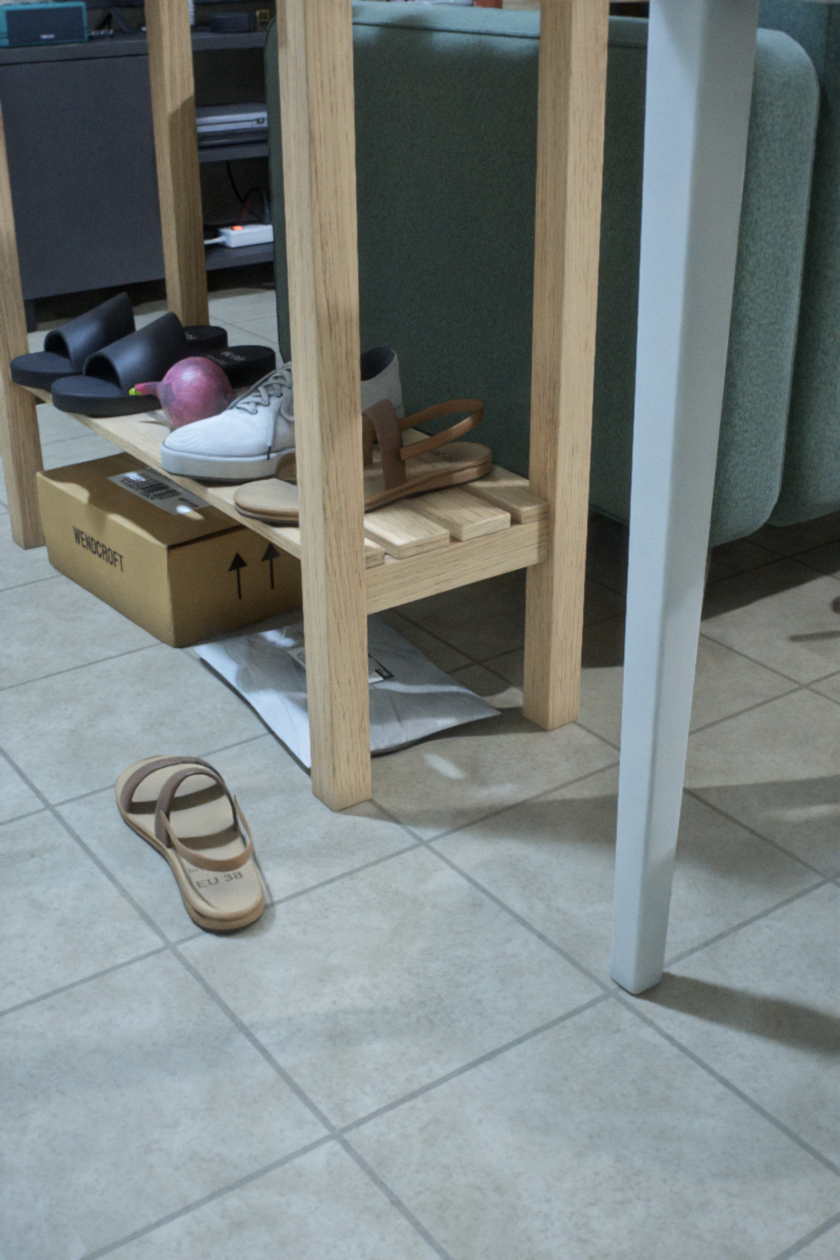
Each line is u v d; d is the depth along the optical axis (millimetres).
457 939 1072
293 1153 885
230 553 1504
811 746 1317
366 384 1362
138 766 1263
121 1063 956
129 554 1517
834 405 1381
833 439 1398
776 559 1702
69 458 2041
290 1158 881
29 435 1693
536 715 1352
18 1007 1006
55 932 1082
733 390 1284
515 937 1074
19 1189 859
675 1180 863
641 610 891
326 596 1138
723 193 775
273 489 1247
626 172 1267
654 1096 926
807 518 1443
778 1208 842
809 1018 990
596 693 1411
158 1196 854
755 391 1298
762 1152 882
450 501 1256
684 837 1189
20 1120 910
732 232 790
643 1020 991
